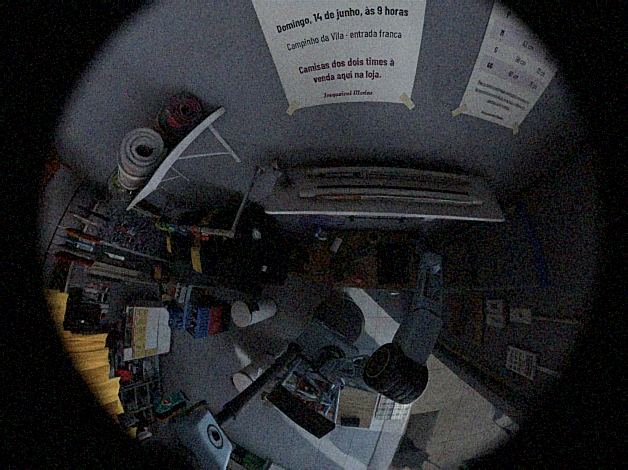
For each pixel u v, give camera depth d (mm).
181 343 1463
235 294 1803
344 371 298
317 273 900
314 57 148
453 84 124
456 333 504
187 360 1277
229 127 303
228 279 522
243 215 639
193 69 122
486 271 451
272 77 186
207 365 1244
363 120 275
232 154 406
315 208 374
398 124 261
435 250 409
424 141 280
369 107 239
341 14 70
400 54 115
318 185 409
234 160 442
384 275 794
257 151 403
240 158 433
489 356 228
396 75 155
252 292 666
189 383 1010
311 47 129
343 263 835
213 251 579
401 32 78
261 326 1523
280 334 1440
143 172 130
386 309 1351
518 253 262
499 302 298
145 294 1606
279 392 273
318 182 414
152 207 1204
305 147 383
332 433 597
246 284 627
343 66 161
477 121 163
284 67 166
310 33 104
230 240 596
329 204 370
